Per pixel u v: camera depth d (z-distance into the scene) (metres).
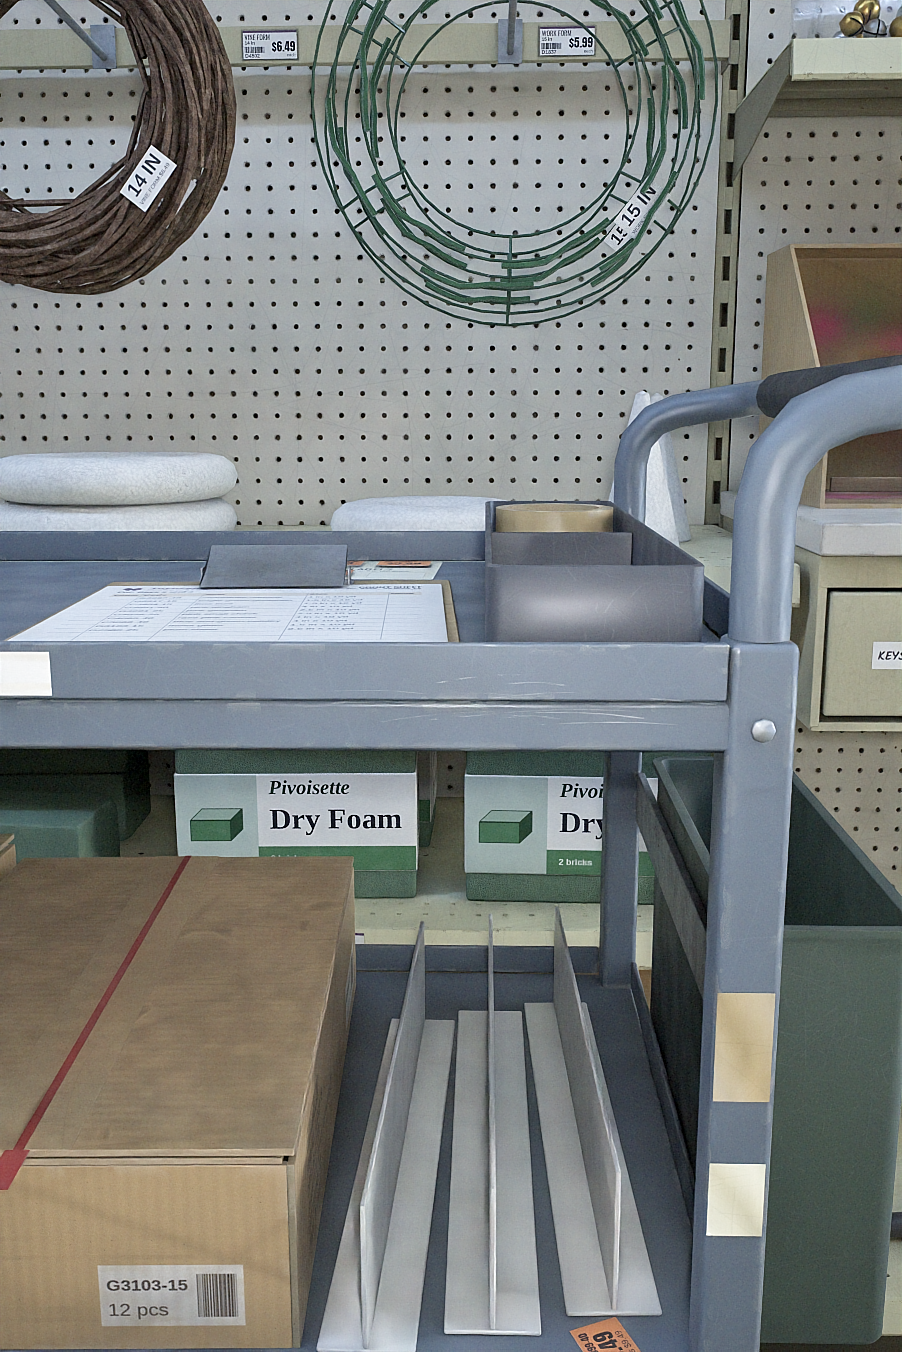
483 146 1.351
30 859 0.969
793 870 0.823
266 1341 0.607
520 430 1.414
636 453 0.904
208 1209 0.592
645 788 0.912
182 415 1.423
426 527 1.105
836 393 0.462
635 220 1.125
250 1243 0.596
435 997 0.975
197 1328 0.605
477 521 1.116
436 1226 0.700
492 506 0.898
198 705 0.488
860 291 1.328
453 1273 0.657
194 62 1.077
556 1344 0.610
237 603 0.704
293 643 0.480
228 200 1.372
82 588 0.805
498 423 1.413
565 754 1.143
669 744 0.484
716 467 1.420
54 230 1.098
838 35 1.135
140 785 1.398
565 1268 0.660
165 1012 0.719
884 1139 0.614
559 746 0.486
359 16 1.328
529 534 0.741
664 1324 0.623
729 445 1.459
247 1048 0.678
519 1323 0.620
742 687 0.476
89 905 0.878
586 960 1.013
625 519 0.780
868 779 1.487
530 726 0.485
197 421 1.424
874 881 0.652
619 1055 0.886
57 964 0.783
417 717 0.485
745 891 0.494
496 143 1.350
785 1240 0.627
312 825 1.169
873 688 1.032
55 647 0.482
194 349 1.407
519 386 1.404
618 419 1.408
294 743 0.489
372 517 1.123
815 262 1.322
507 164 1.354
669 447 1.226
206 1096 0.630
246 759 1.157
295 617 0.654
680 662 0.475
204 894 0.897
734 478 1.418
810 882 0.780
